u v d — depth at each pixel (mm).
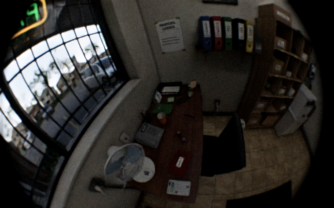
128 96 736
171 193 378
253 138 950
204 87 1268
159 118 861
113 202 400
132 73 859
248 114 928
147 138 676
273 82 553
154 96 1039
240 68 864
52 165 365
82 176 278
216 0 414
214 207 491
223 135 673
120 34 584
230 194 541
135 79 882
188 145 629
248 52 514
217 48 629
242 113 1116
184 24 756
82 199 199
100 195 330
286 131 500
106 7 391
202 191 723
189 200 326
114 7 403
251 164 693
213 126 1418
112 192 436
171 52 1054
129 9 563
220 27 485
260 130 969
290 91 373
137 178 488
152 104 1114
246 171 664
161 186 438
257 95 714
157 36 941
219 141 743
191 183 412
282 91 465
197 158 533
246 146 926
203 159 715
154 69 1208
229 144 507
